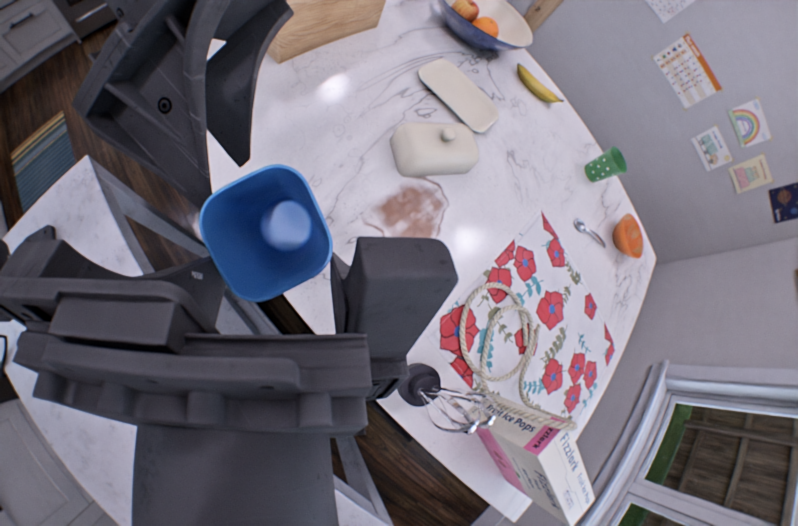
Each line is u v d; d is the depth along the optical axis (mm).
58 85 813
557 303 517
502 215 502
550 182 572
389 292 54
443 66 517
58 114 817
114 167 964
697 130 1139
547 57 1690
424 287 55
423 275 52
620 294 613
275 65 401
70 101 854
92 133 917
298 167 390
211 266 123
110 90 67
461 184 481
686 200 1470
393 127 455
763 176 871
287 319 1179
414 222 436
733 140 954
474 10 512
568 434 272
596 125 1764
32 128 740
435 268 53
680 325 1351
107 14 863
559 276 531
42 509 270
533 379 469
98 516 415
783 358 589
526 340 465
